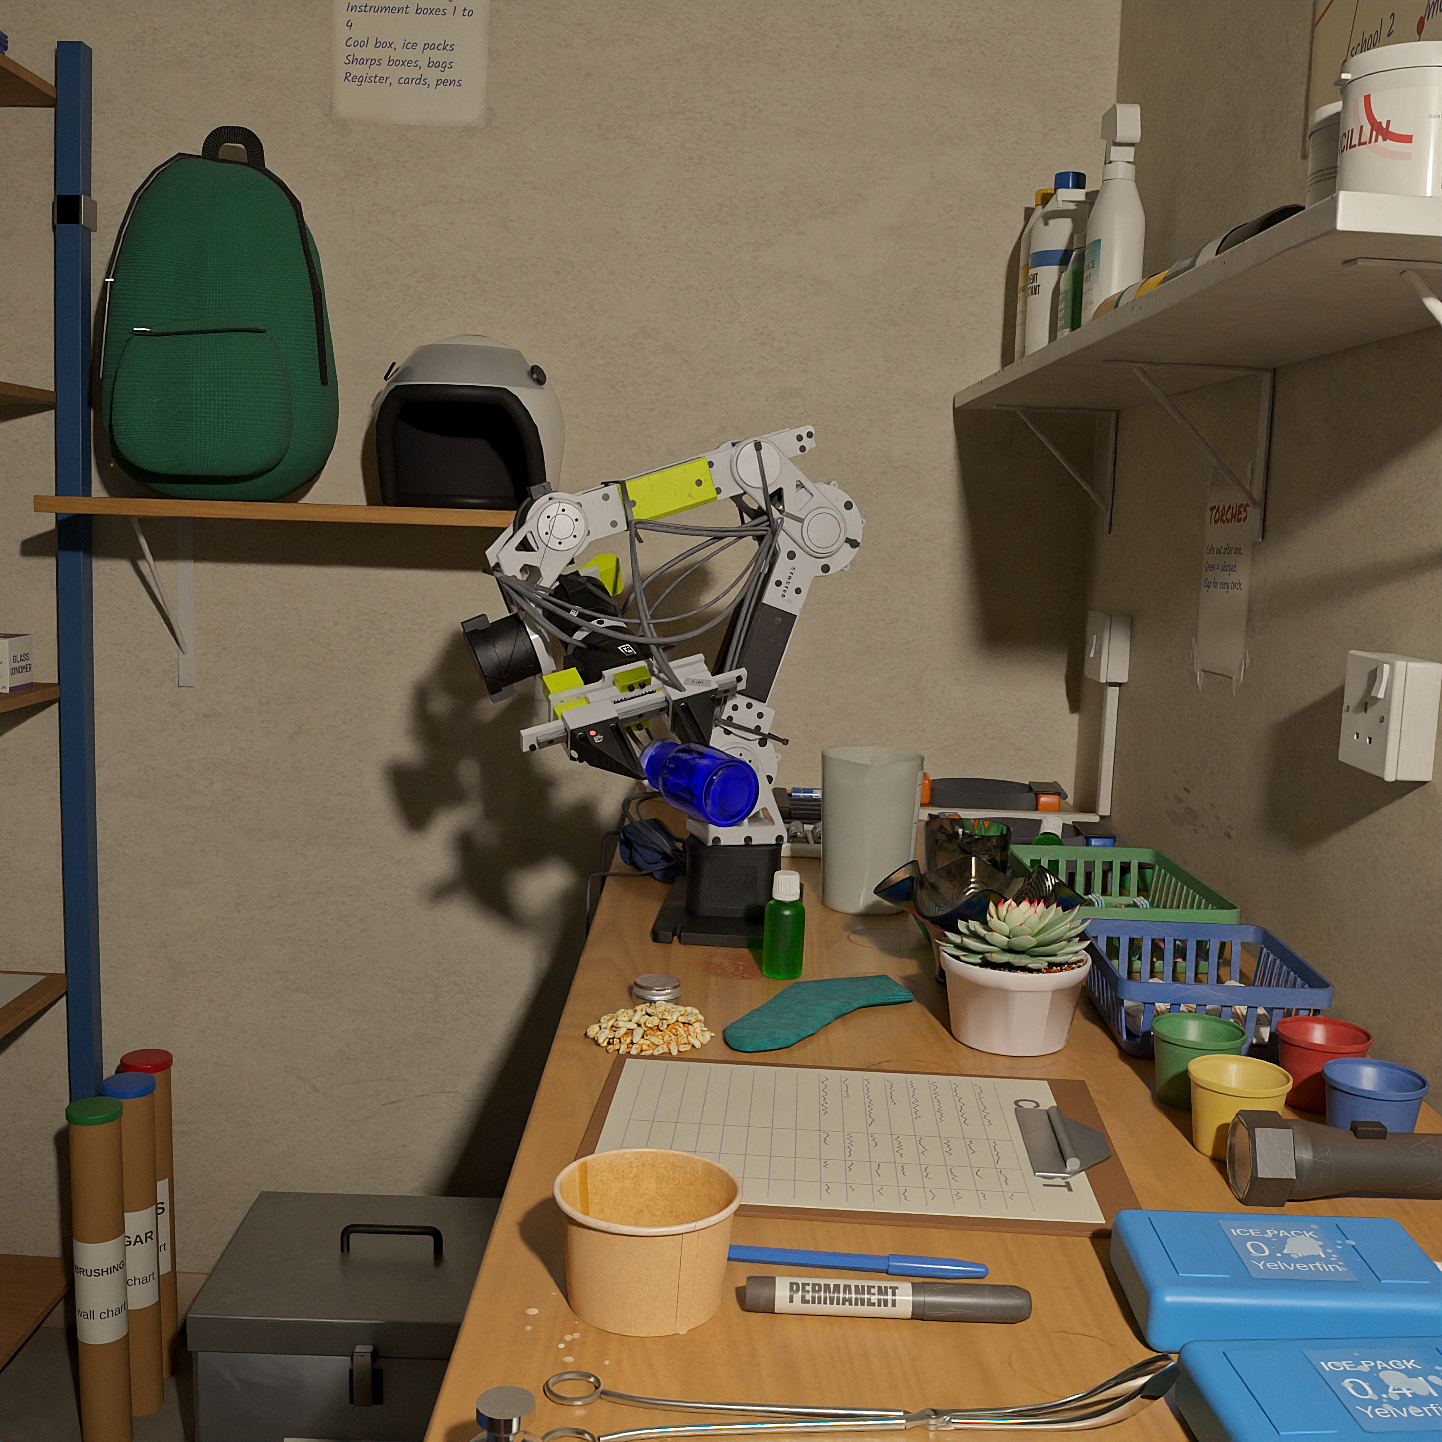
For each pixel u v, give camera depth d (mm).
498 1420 542
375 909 2154
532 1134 909
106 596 2095
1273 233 845
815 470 2074
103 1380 1918
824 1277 749
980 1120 946
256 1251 1917
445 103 2008
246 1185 2209
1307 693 1290
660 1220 758
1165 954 1226
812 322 2048
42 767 2127
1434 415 1068
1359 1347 633
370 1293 1828
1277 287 939
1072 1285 748
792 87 2007
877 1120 941
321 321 1868
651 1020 1062
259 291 1825
